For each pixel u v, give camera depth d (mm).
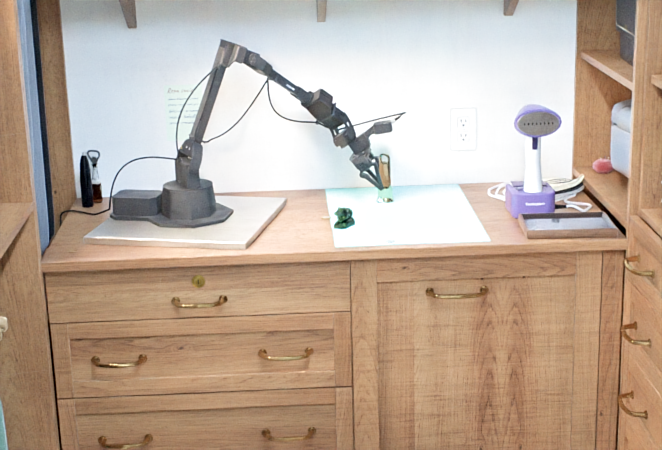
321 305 2942
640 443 2869
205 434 3031
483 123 3399
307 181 3424
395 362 2999
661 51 2763
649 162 2834
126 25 3284
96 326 2933
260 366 2987
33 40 3191
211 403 3000
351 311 2950
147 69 3319
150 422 3016
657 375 2715
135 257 2879
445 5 3304
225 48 3037
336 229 3047
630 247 2888
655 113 2803
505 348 3001
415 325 2974
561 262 2937
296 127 3380
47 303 2991
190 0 3272
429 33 3324
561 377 3029
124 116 3352
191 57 3315
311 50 3323
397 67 3346
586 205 3193
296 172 3416
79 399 2983
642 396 2865
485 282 2951
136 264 2875
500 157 3428
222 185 3417
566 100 3391
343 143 3220
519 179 3448
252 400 3003
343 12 3298
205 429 3027
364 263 2917
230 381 2986
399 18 3309
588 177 3311
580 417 3052
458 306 2965
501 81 3369
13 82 2722
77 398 2985
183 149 3095
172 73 3324
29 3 3083
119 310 2924
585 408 3046
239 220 3082
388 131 3209
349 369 2991
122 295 2913
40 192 3214
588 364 3014
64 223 3167
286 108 3364
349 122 3225
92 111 3344
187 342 2962
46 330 2901
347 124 3217
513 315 2978
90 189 3295
